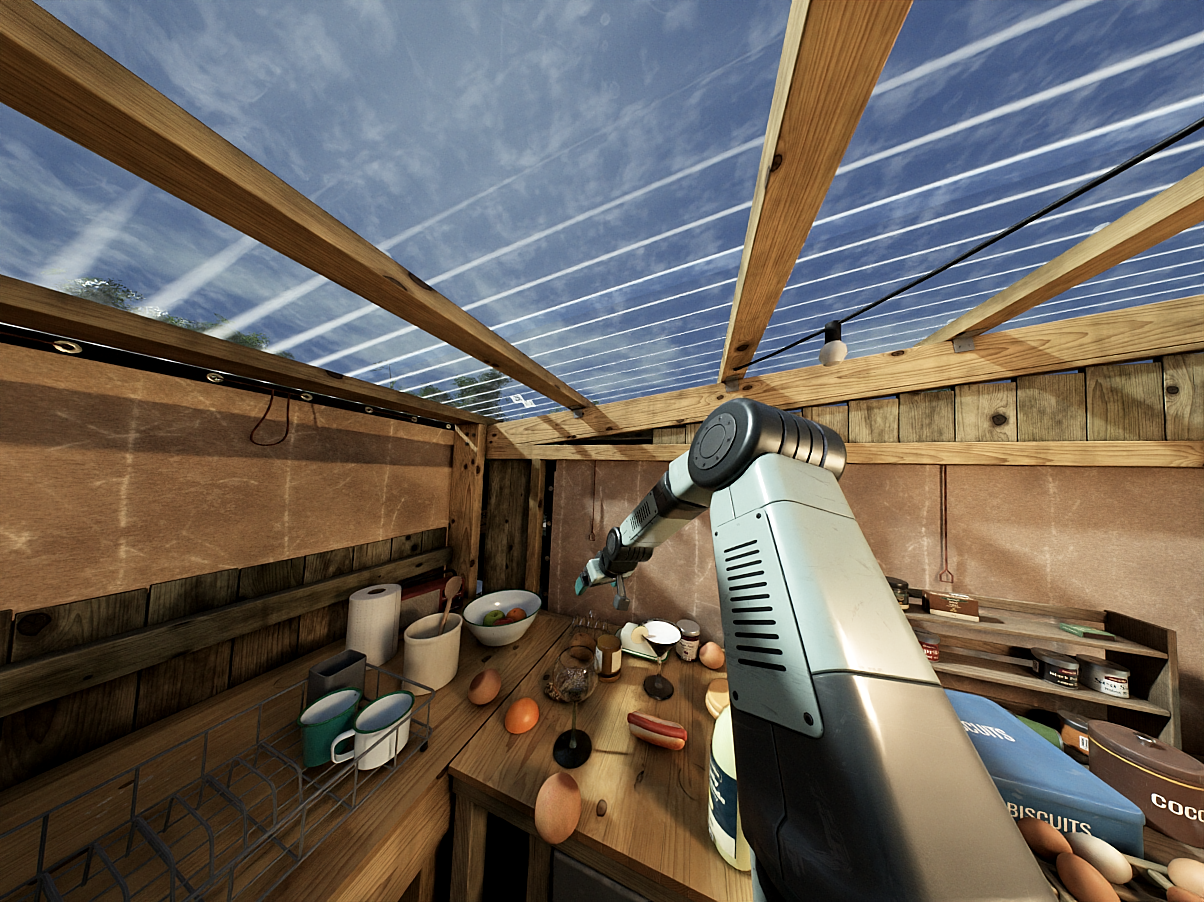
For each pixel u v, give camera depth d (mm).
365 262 365
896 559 791
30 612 460
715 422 244
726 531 194
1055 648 684
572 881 423
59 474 492
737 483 201
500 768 500
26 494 469
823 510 170
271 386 733
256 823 401
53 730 479
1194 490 627
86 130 220
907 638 130
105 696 521
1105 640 572
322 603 790
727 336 677
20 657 454
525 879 870
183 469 609
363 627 729
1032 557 704
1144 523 648
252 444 703
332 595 812
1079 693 567
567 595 1127
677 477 314
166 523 592
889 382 777
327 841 395
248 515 700
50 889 296
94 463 520
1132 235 422
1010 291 584
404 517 1076
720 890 360
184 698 602
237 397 680
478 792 483
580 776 491
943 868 80
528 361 720
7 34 176
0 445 451
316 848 388
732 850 377
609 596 1067
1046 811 424
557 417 1126
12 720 450
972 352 723
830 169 293
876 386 786
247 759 486
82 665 482
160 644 552
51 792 443
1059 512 693
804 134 261
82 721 502
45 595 485
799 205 330
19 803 427
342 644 835
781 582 140
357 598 739
